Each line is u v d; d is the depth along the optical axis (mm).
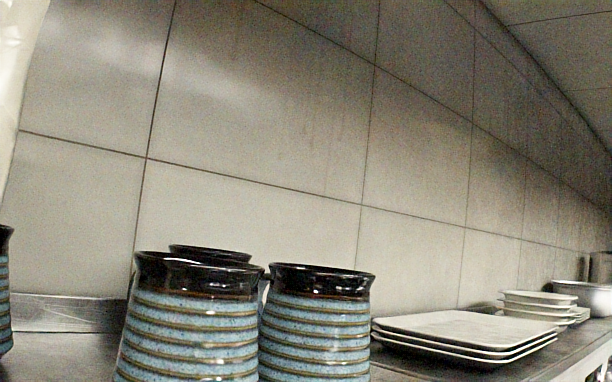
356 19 815
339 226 784
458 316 987
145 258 284
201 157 600
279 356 350
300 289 357
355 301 361
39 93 455
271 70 679
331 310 351
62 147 475
